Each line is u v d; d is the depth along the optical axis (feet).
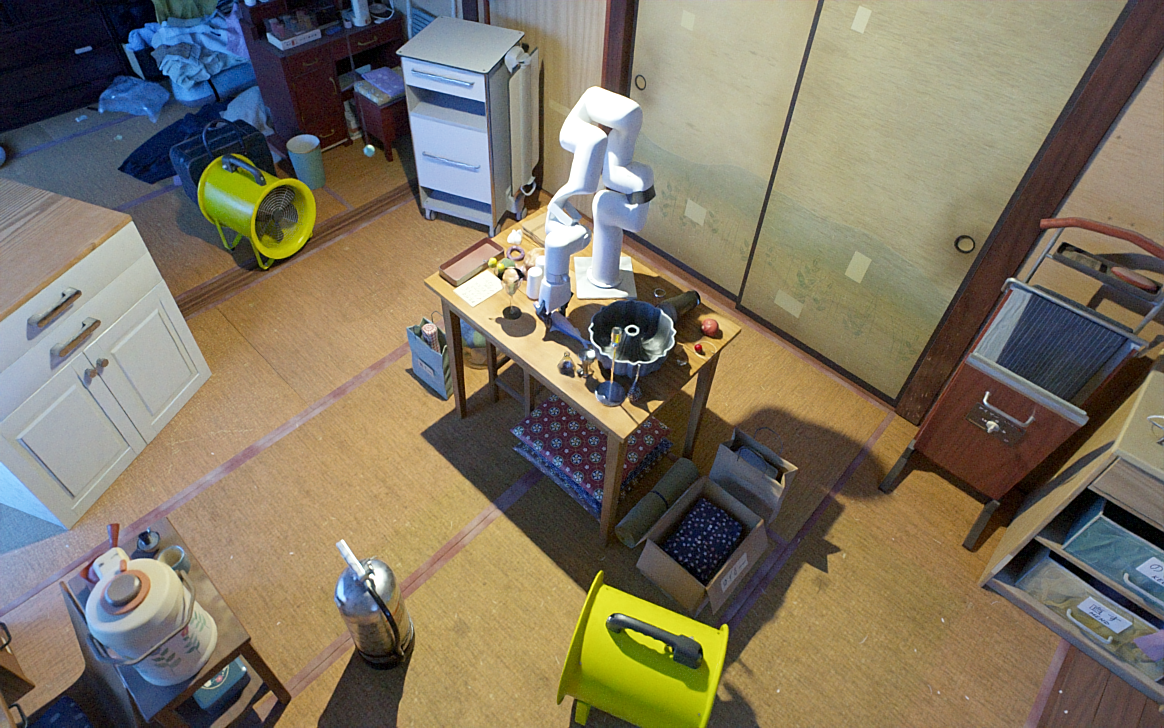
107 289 7.670
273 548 7.947
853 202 8.489
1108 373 6.753
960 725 6.954
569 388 6.632
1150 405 6.298
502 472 8.728
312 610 7.491
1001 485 7.904
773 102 8.694
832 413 9.529
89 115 13.954
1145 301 6.804
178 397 9.101
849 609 7.703
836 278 9.229
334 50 12.262
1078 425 6.241
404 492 8.492
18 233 7.434
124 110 14.132
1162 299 6.311
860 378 9.793
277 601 7.543
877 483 8.803
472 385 9.648
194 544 7.946
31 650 7.138
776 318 10.345
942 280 8.186
